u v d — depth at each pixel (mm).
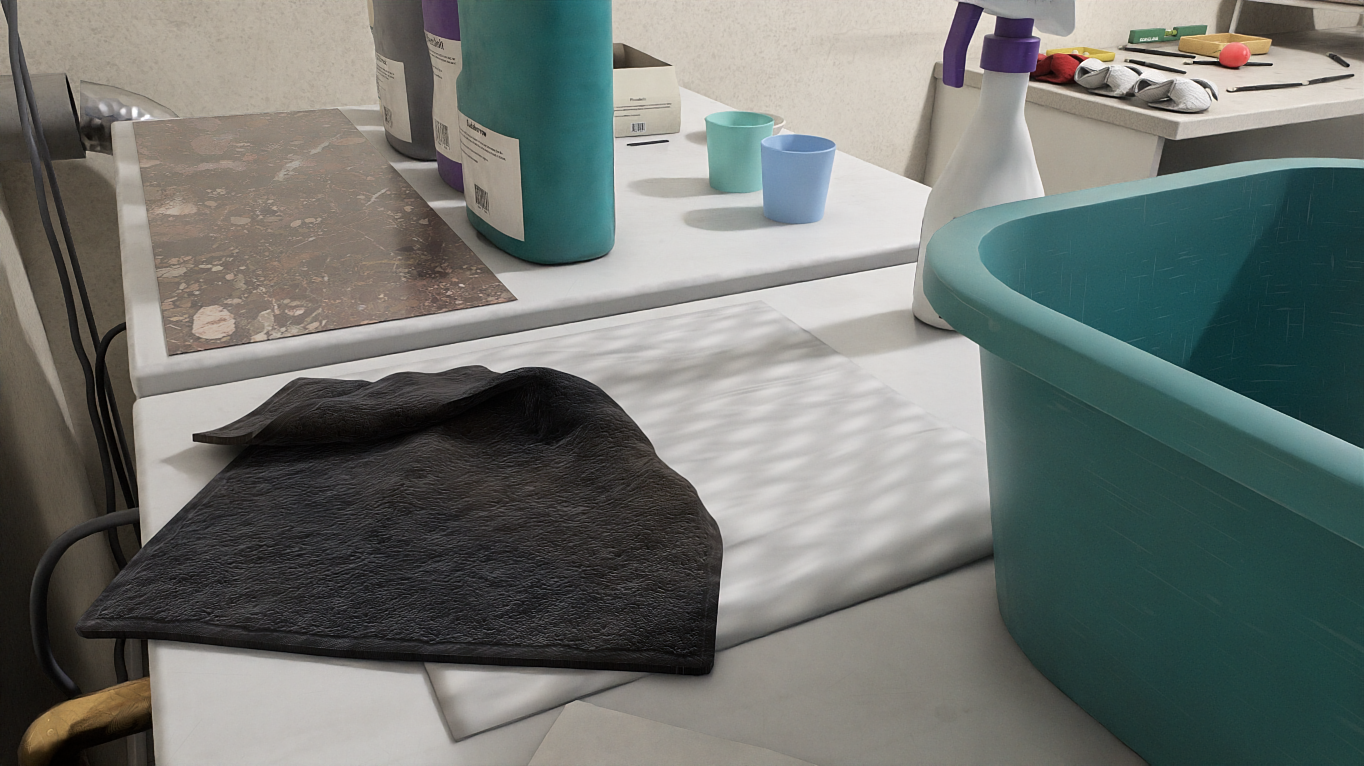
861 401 577
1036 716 368
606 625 397
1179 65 2102
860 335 665
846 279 755
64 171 1483
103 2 1422
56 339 1568
